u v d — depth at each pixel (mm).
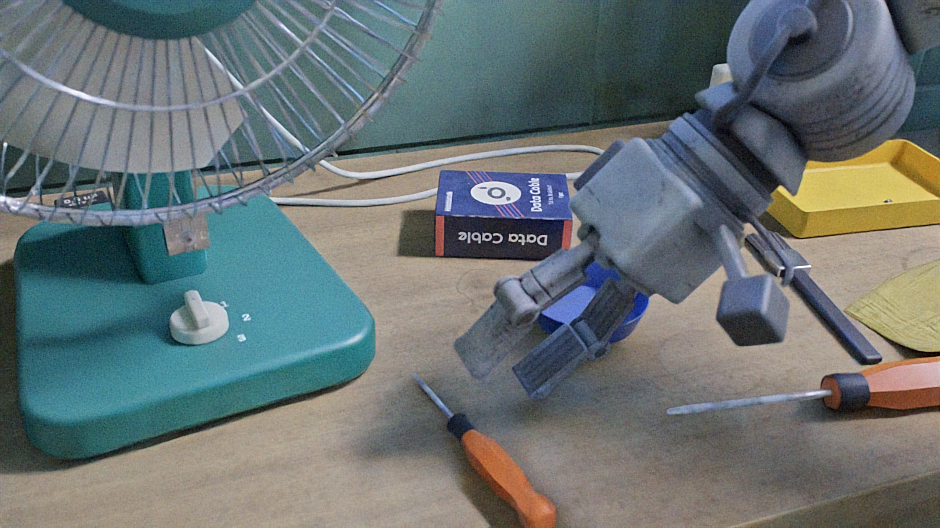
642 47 859
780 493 468
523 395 529
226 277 567
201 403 483
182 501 451
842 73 393
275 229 622
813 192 767
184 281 562
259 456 480
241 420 504
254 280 565
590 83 859
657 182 429
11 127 363
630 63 863
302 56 750
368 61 772
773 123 415
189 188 554
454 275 641
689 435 504
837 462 489
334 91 775
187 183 553
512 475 446
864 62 390
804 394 515
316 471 471
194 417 485
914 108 1021
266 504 451
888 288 641
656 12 845
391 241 680
